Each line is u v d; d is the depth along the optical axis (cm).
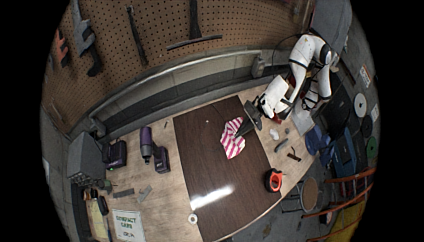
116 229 35.4
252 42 54.4
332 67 76.8
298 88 40.6
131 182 53.6
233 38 49.5
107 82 35.8
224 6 35.5
